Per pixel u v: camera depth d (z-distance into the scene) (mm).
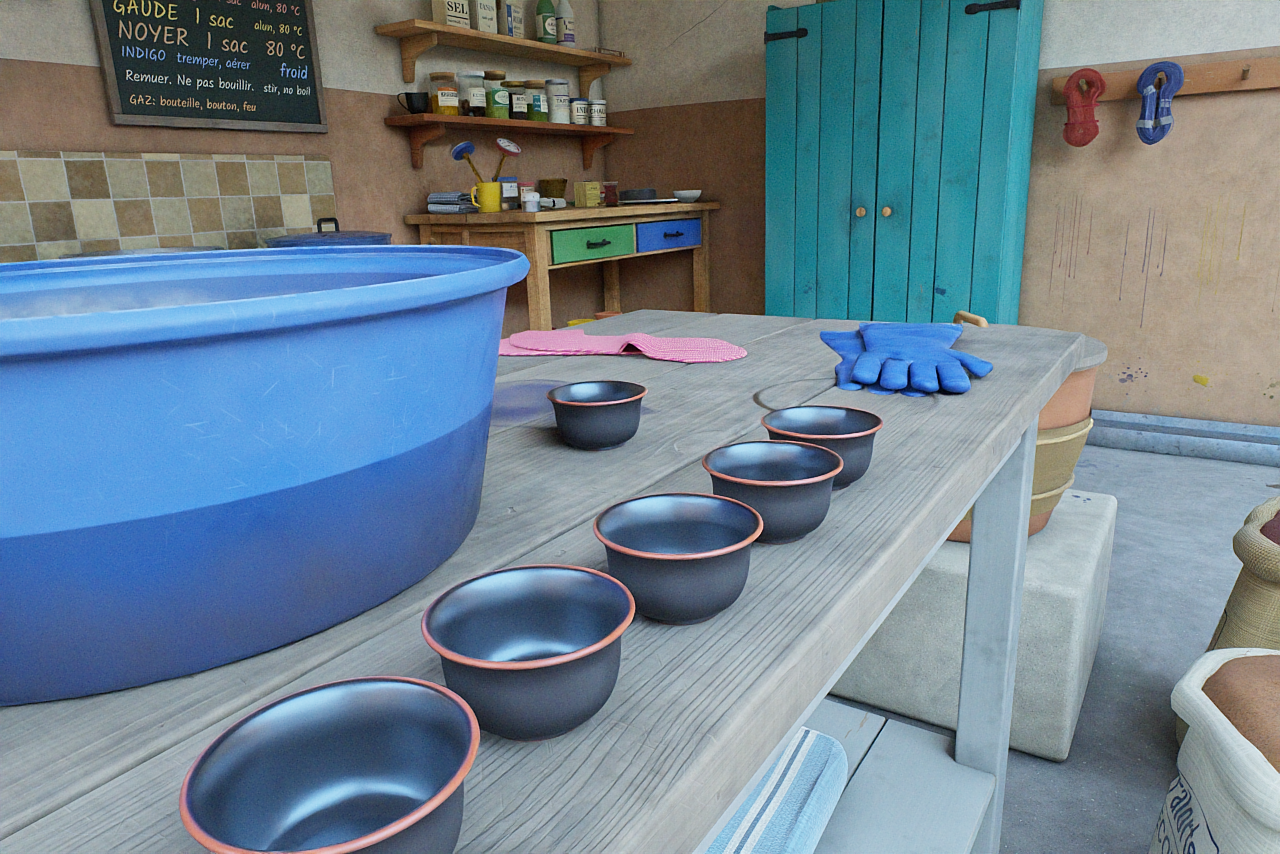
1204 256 2824
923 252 2947
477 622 303
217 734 284
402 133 3030
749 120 3583
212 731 286
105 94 2222
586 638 308
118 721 293
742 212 3699
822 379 773
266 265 582
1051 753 1336
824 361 852
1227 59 2671
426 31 2864
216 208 2486
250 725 226
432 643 262
